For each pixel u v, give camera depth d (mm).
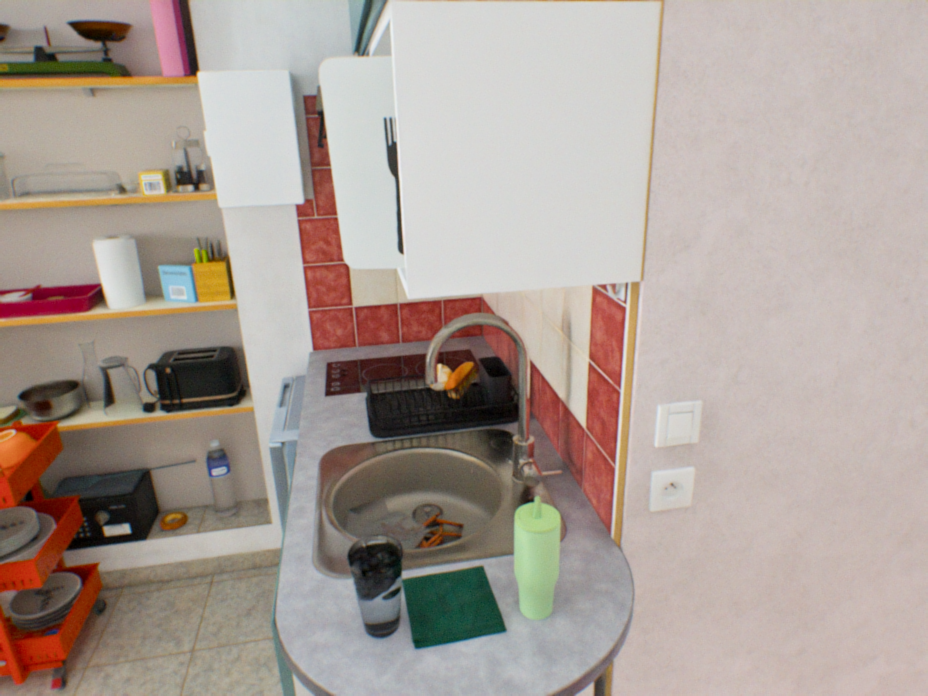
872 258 1071
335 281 2163
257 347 2200
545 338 1543
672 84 907
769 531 1243
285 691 1192
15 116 1985
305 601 1089
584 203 947
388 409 1772
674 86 908
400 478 1585
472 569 1145
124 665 2067
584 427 1324
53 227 2113
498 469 1469
